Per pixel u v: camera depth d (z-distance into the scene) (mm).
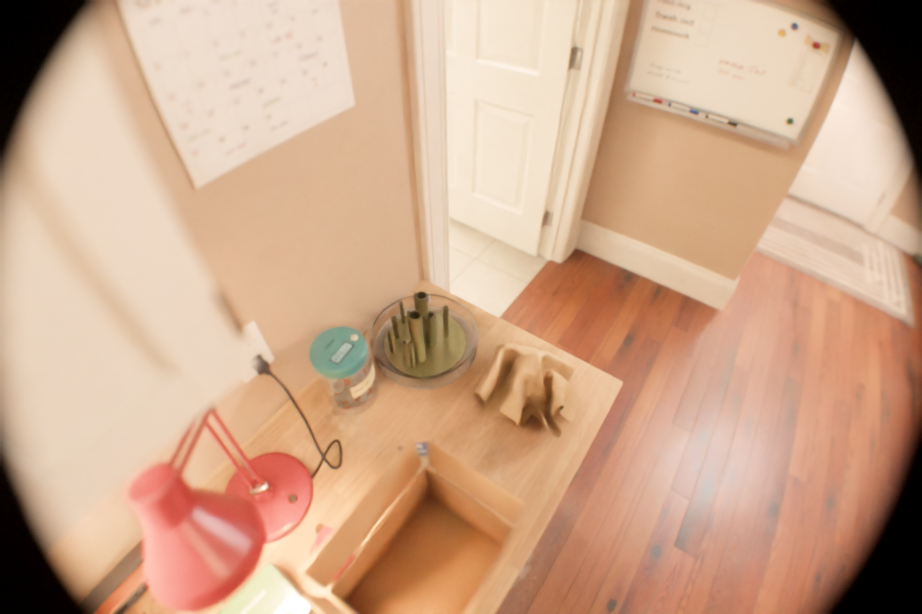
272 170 620
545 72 1690
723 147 1652
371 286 964
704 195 1823
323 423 853
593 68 1602
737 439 1612
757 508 1420
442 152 942
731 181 1713
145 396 280
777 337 1969
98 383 252
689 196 1869
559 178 2012
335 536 520
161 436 304
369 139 758
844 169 2526
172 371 294
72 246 208
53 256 200
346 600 621
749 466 1532
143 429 287
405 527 715
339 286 870
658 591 1257
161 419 298
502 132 2008
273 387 835
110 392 262
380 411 873
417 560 678
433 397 895
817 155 2595
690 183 1831
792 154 1499
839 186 2608
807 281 2248
